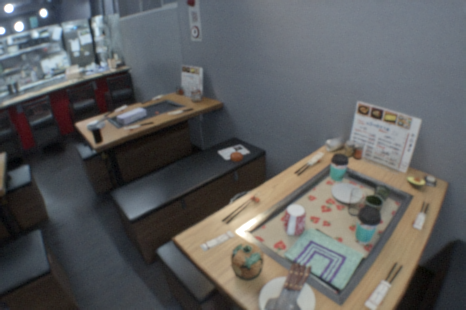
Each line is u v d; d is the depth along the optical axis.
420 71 1.086
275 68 1.798
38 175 2.796
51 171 2.864
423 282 1.362
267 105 1.997
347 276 0.766
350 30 1.284
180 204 1.709
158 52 2.965
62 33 5.135
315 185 1.243
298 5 1.454
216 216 1.077
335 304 0.692
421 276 1.404
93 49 5.699
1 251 1.210
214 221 1.052
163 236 1.703
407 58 1.112
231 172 1.924
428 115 1.134
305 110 1.745
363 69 1.323
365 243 0.886
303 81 1.666
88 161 2.242
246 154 2.076
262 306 0.670
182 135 2.869
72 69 3.586
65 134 3.633
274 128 2.034
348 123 1.529
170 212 1.674
